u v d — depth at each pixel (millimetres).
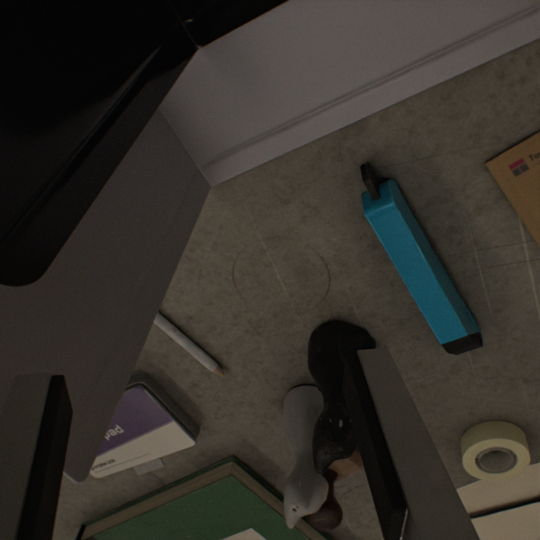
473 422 559
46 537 90
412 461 95
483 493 615
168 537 662
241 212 453
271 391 558
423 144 411
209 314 512
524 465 558
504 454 572
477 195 429
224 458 618
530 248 450
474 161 415
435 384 536
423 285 433
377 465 97
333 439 422
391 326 503
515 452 549
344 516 657
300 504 464
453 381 532
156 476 645
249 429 590
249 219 456
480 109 395
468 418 557
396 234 416
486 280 469
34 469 92
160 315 511
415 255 422
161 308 512
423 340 509
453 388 537
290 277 483
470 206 435
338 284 483
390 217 409
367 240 458
